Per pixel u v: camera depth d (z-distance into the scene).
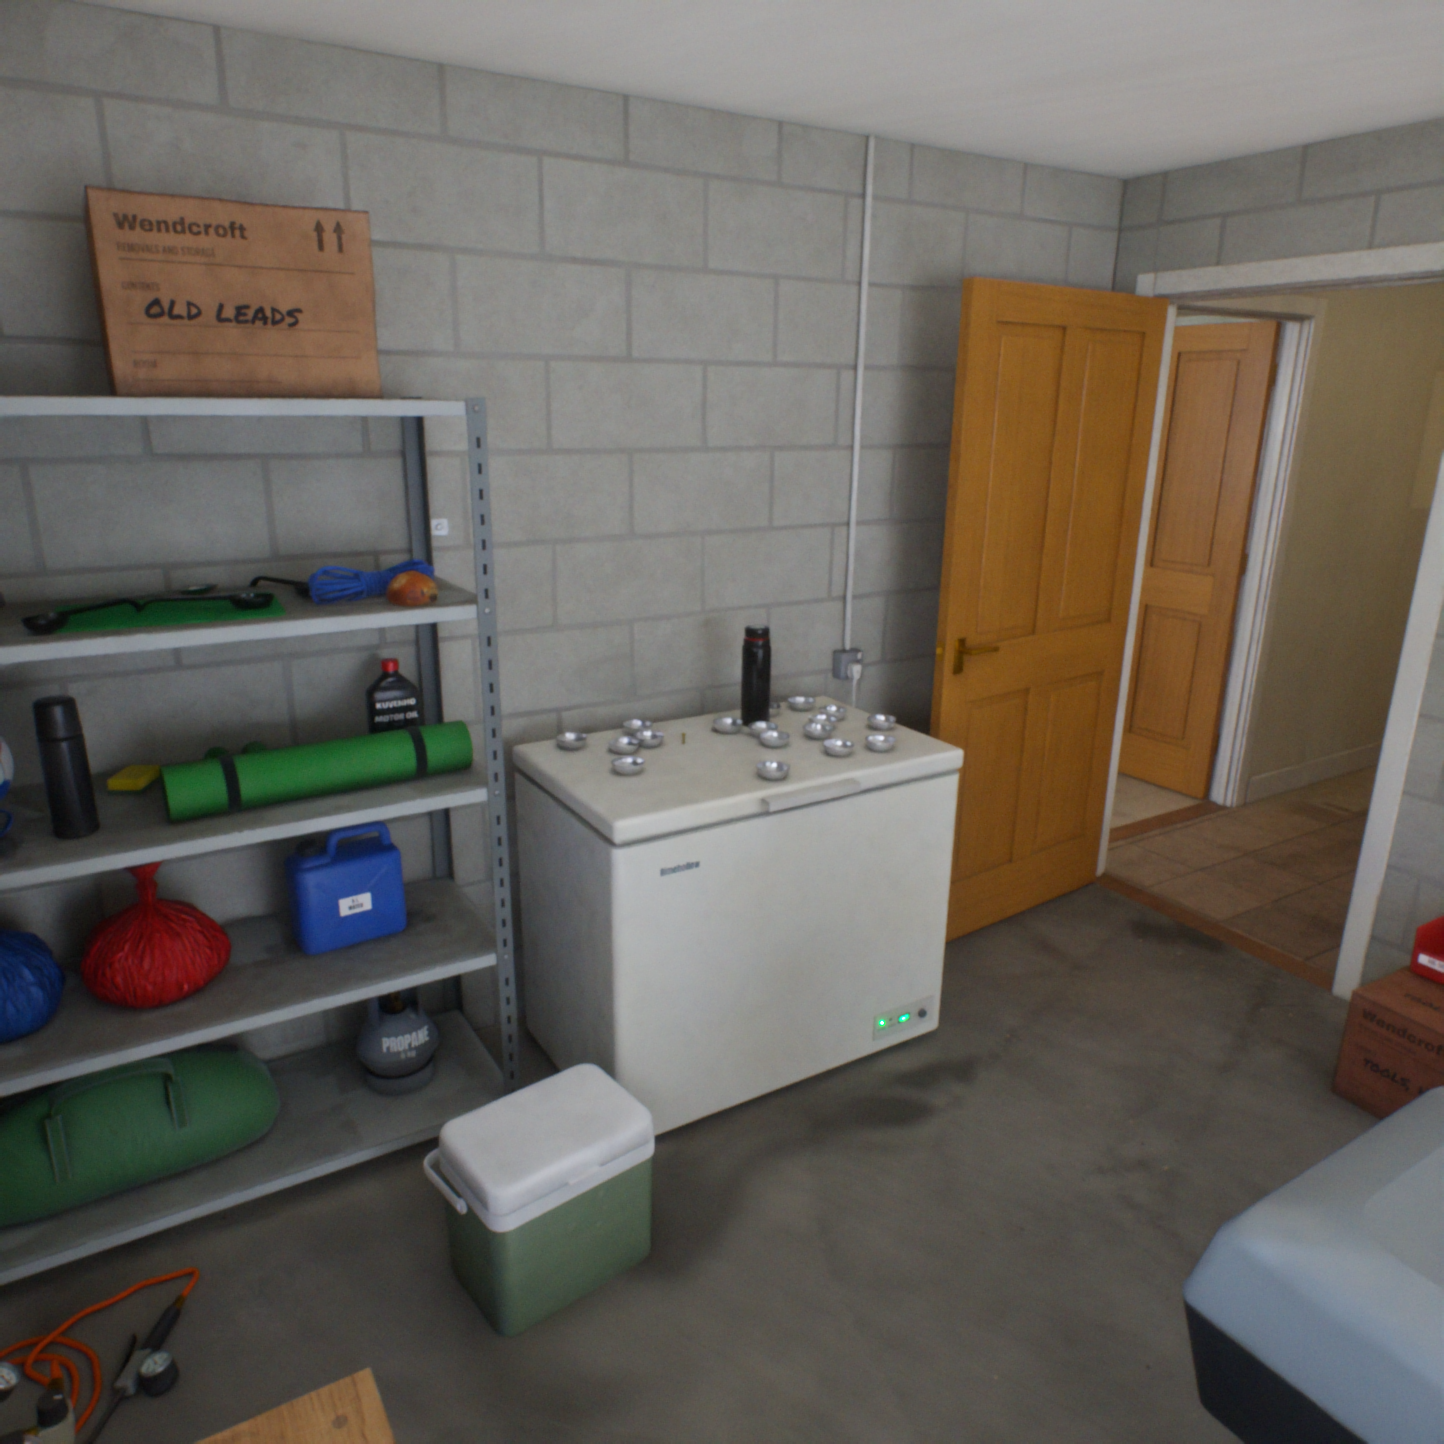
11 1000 2.031
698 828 2.367
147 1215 2.173
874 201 2.973
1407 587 5.028
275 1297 2.103
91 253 1.819
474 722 2.754
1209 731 4.697
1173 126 2.777
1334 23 2.017
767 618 3.152
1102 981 3.285
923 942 2.840
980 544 3.130
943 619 3.125
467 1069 2.656
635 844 2.280
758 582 3.100
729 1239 2.260
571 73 2.380
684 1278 2.159
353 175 2.284
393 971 2.331
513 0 1.946
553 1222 2.006
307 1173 2.313
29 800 2.195
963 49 2.189
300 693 2.506
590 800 2.353
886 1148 2.541
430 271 2.415
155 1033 2.096
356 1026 2.799
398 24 2.078
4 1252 2.076
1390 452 4.656
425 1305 2.088
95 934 2.180
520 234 2.498
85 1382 1.918
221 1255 2.204
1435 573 2.810
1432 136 2.687
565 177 2.517
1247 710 4.588
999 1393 1.916
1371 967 3.123
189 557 2.310
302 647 2.480
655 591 2.931
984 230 3.198
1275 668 4.622
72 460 2.155
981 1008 3.132
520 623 2.747
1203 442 4.520
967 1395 1.911
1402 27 2.034
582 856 2.410
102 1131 2.174
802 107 2.636
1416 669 2.884
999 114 2.680
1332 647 4.819
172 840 2.007
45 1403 1.427
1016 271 3.303
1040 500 3.245
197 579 2.328
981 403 2.972
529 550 2.709
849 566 3.237
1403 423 4.650
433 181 2.370
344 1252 2.215
